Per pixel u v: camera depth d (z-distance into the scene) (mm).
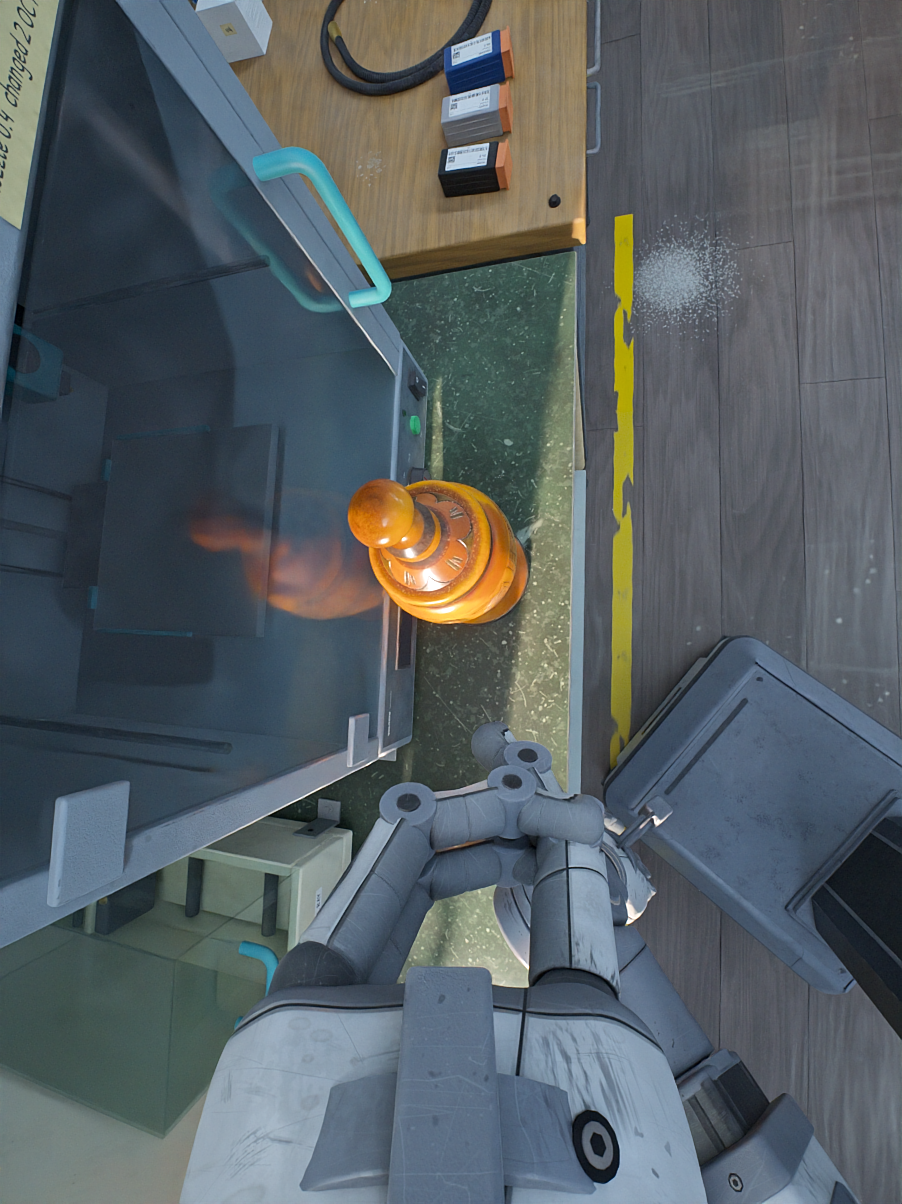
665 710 1071
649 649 1240
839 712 911
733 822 924
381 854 130
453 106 580
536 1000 98
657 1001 247
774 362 1219
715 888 941
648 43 1387
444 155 578
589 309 1364
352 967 108
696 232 1301
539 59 592
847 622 1126
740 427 1228
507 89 563
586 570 1302
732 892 914
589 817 147
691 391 1269
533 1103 77
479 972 80
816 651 1138
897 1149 1006
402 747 581
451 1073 68
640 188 1355
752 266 1254
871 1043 1038
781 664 963
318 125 679
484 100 569
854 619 1122
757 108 1285
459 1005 76
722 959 1132
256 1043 89
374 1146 71
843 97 1227
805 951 873
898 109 1189
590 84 794
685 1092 212
